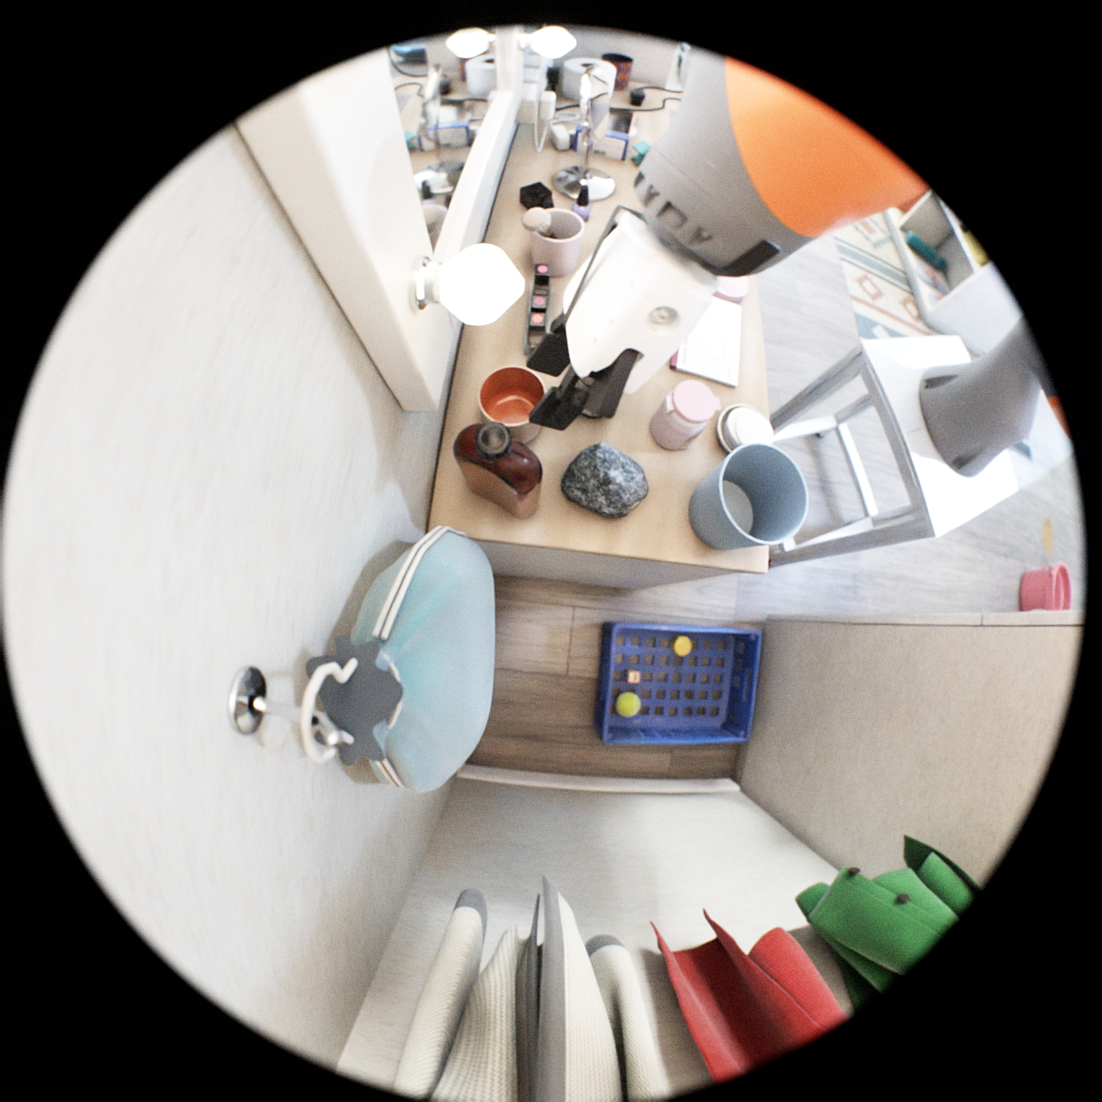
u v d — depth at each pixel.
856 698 0.825
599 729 1.262
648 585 1.162
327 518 0.312
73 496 0.092
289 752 0.269
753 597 1.399
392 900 0.534
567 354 0.378
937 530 0.667
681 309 0.249
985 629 0.492
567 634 1.375
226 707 0.196
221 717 0.191
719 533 0.550
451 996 0.293
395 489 0.469
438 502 0.625
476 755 1.342
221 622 0.193
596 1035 0.255
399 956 0.469
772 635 1.260
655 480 0.635
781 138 0.128
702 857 0.852
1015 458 1.500
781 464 0.522
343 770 0.372
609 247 0.273
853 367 0.745
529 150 0.680
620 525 0.630
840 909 0.415
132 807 0.115
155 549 0.140
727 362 0.641
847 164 0.123
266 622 0.239
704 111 0.143
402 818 0.605
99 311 0.081
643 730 1.309
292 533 0.262
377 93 0.136
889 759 0.672
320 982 0.260
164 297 0.110
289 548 0.260
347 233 0.186
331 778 0.343
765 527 0.587
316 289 0.225
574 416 0.368
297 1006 0.207
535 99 0.528
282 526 0.248
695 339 0.642
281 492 0.242
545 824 1.007
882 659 0.761
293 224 0.172
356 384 0.322
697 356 0.640
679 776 1.354
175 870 0.132
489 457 0.426
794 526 0.508
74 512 0.093
